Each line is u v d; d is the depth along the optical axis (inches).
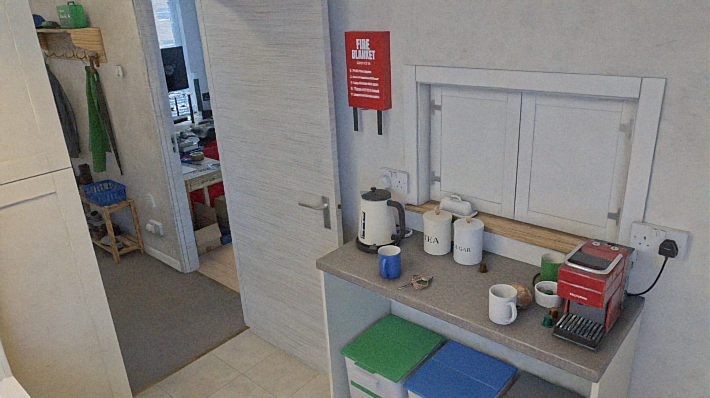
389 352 83.42
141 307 134.70
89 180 170.68
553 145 69.73
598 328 57.88
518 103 71.05
